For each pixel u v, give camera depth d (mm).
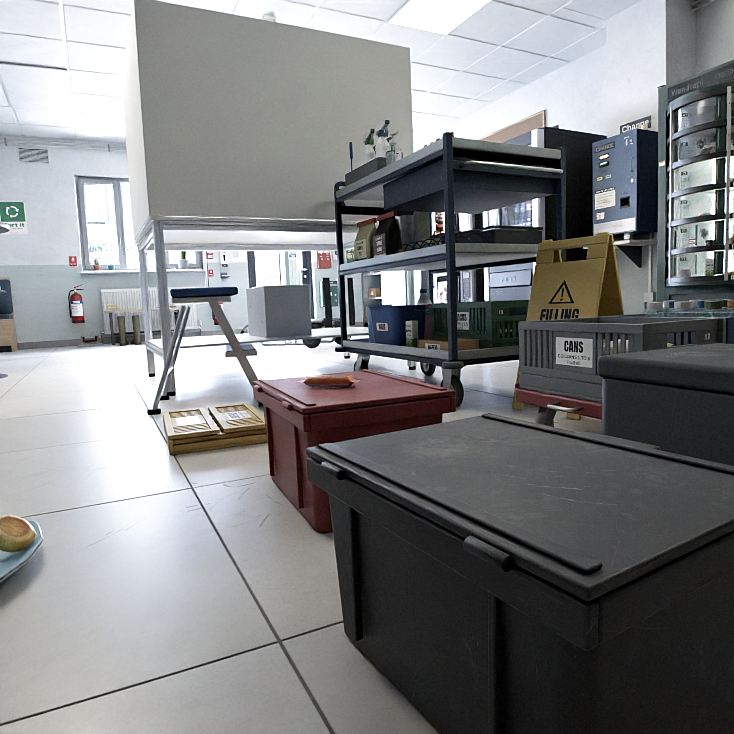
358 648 642
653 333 1206
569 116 5415
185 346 2665
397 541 521
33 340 7031
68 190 7057
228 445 1598
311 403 928
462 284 5858
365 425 972
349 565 623
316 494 960
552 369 1432
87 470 1423
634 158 4121
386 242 2378
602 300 1886
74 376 3630
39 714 550
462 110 6641
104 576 842
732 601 439
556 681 362
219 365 3938
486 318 2059
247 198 2680
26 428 1992
